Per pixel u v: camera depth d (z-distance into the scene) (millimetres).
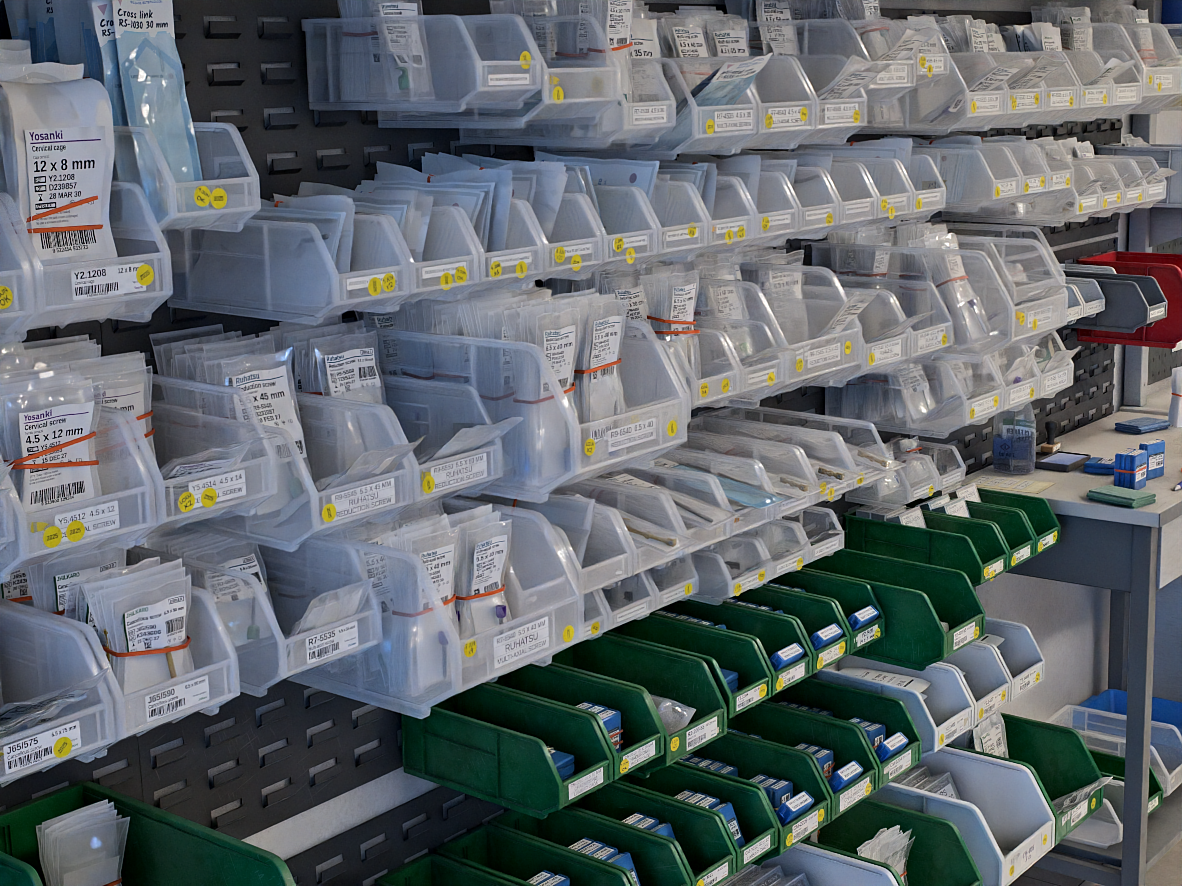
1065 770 3237
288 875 1665
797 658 2488
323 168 2040
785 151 2574
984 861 2912
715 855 2420
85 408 1533
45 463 1513
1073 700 4041
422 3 2146
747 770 2680
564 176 2037
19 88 1468
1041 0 3520
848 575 2869
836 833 2981
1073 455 3499
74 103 1502
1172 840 3390
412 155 2167
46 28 1651
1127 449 3280
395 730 2245
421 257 1884
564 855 2301
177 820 1757
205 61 1897
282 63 1988
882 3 3027
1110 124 3846
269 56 1966
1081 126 3726
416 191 1872
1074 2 3644
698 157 2549
